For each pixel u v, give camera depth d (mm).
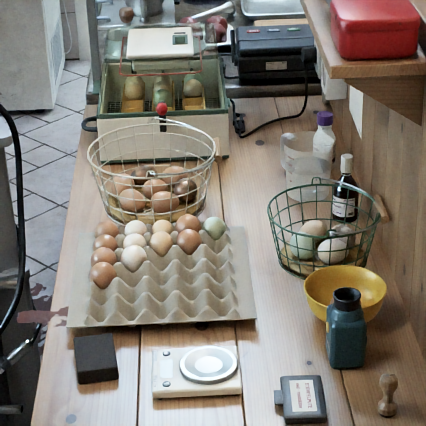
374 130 1893
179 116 2145
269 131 2321
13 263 2528
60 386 1537
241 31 2594
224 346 1583
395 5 1466
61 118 4610
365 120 1982
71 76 5054
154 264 1792
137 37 2255
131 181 2012
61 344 1630
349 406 1485
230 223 1957
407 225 1643
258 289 1754
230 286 1709
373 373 1545
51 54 4627
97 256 1753
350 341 1529
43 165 4194
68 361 1591
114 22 2923
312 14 1633
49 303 3304
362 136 2024
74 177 2144
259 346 1612
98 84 2289
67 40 5211
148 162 2198
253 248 1874
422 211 1533
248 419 1461
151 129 2154
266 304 1714
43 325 3198
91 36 2440
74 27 5181
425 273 1531
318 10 1649
